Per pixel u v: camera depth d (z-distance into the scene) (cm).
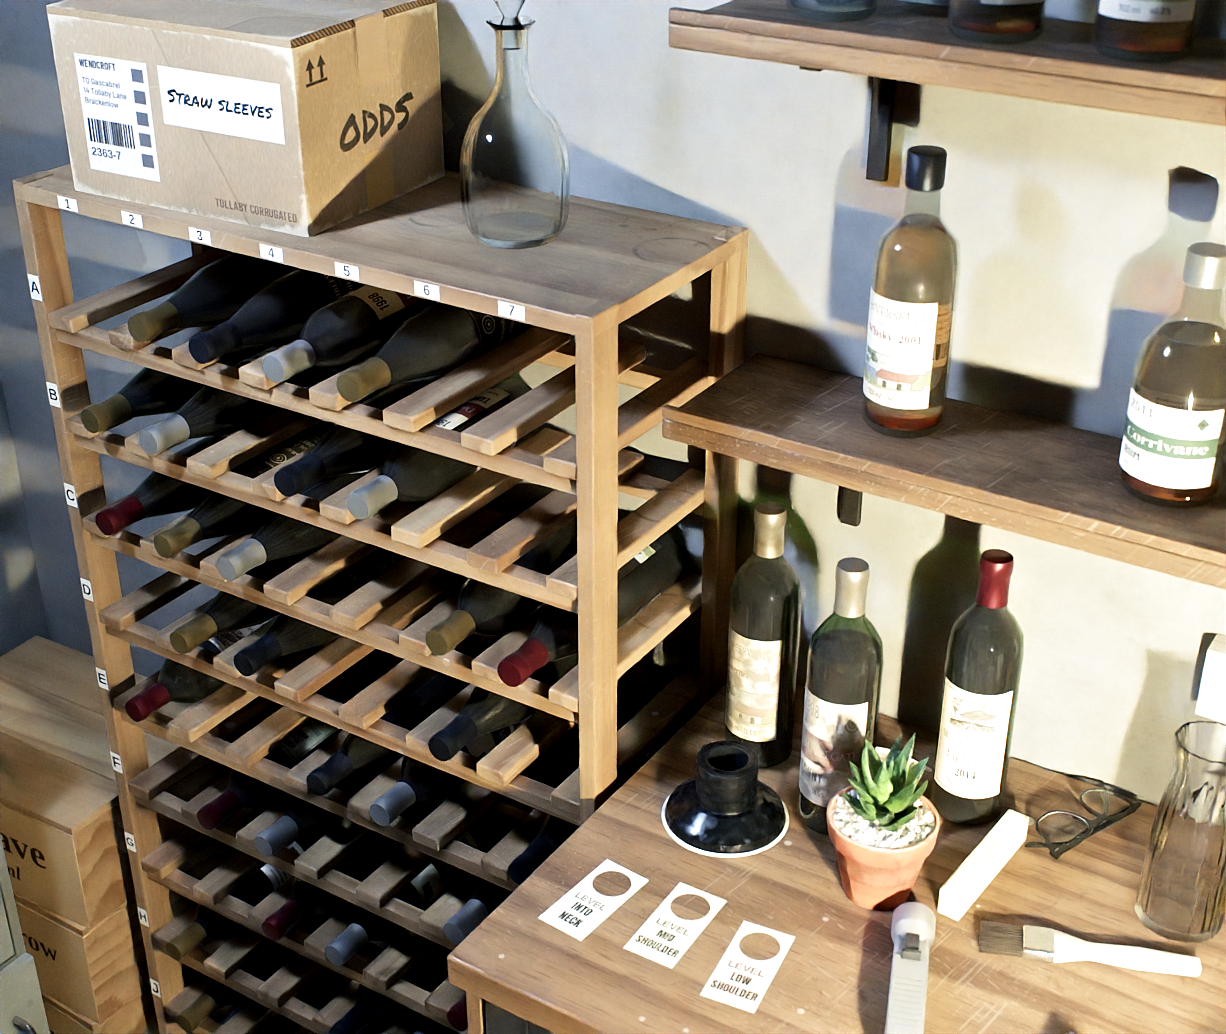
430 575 198.7
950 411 167.1
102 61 176.7
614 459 162.9
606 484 162.9
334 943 214.7
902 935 154.7
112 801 235.6
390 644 187.9
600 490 162.2
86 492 208.5
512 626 215.5
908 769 159.5
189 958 239.8
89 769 241.5
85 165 184.2
